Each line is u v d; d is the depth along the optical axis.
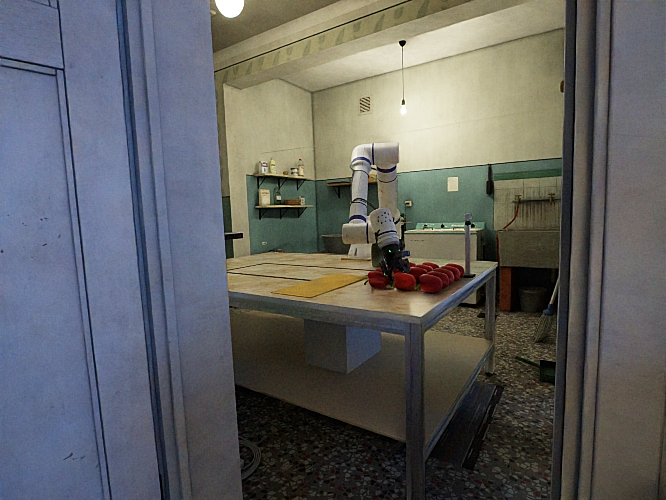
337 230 5.172
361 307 1.272
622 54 0.364
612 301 0.391
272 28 3.338
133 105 0.884
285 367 1.925
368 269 2.098
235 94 4.010
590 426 0.419
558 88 3.568
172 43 0.961
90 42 0.775
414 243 4.051
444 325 3.264
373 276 1.566
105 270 0.818
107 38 0.798
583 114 0.403
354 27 2.968
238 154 4.072
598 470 0.415
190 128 1.015
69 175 0.765
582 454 0.428
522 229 3.836
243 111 4.113
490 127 3.945
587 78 0.397
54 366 0.768
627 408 0.394
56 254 0.762
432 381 1.708
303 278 1.882
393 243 1.580
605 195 0.388
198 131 1.037
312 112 5.189
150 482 0.911
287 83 4.724
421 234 3.996
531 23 3.394
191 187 1.024
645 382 0.383
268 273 2.082
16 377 0.722
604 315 0.397
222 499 1.146
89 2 0.770
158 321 0.952
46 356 0.757
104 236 0.814
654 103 0.355
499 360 2.473
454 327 3.198
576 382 0.435
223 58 3.819
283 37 3.369
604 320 0.397
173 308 0.975
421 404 1.209
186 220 1.014
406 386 1.200
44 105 0.735
